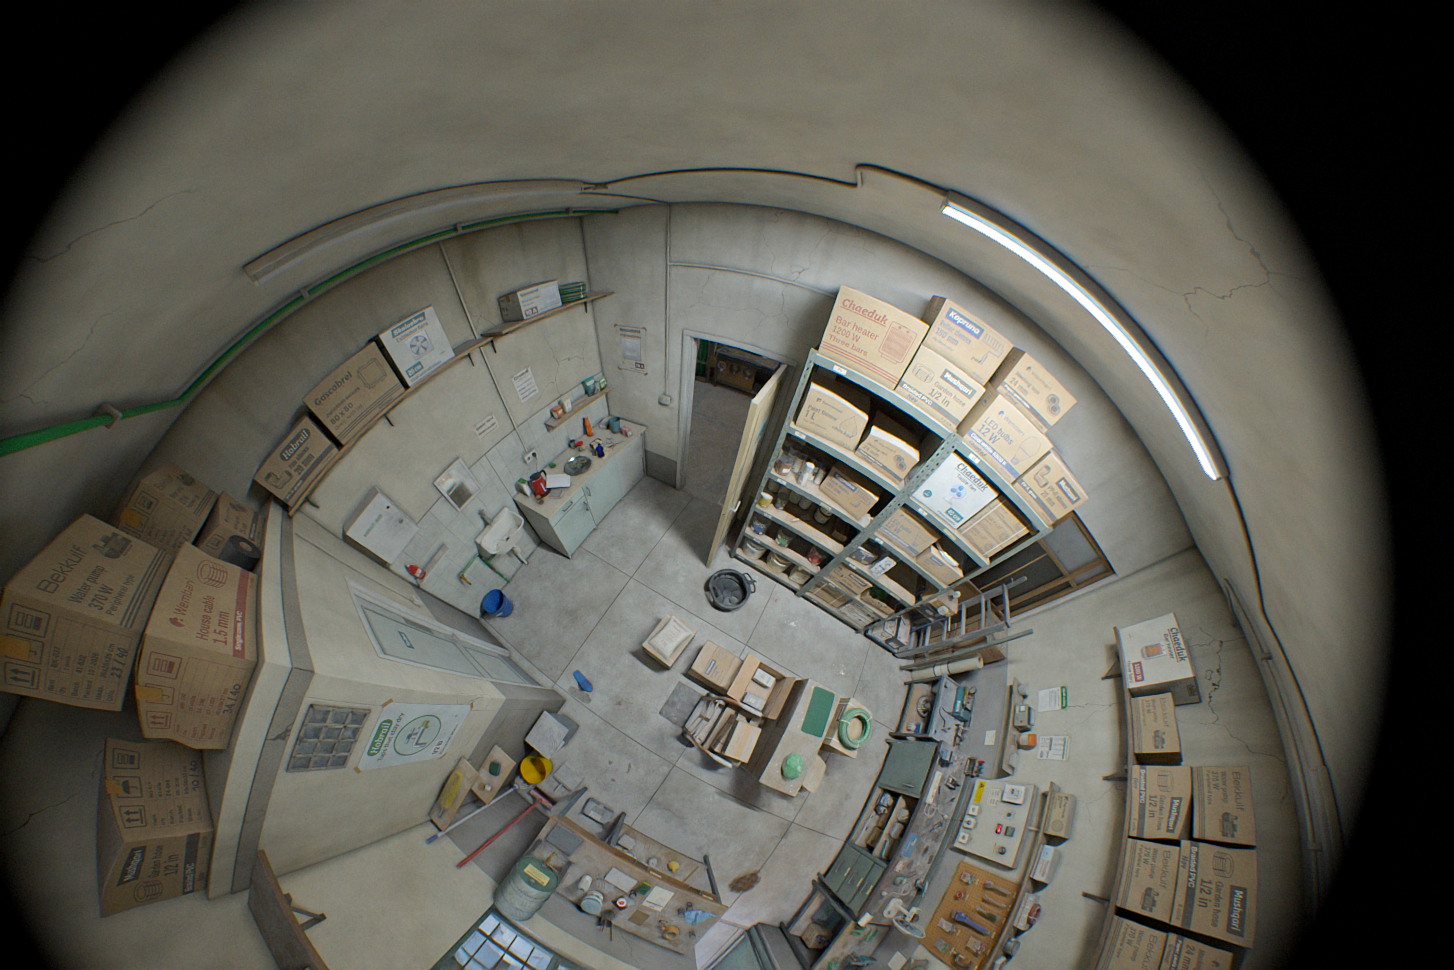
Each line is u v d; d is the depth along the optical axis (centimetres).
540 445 236.0
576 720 243.2
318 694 36.7
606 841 178.3
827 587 258.0
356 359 51.8
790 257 81.7
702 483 358.9
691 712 248.3
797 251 76.3
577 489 246.1
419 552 172.4
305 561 56.8
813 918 132.1
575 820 202.2
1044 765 64.8
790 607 291.0
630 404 266.2
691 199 62.9
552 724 200.6
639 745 235.7
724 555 315.1
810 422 139.1
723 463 376.4
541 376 185.3
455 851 95.8
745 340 149.7
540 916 86.0
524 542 293.8
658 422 271.1
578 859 126.6
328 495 84.8
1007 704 126.8
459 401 138.2
